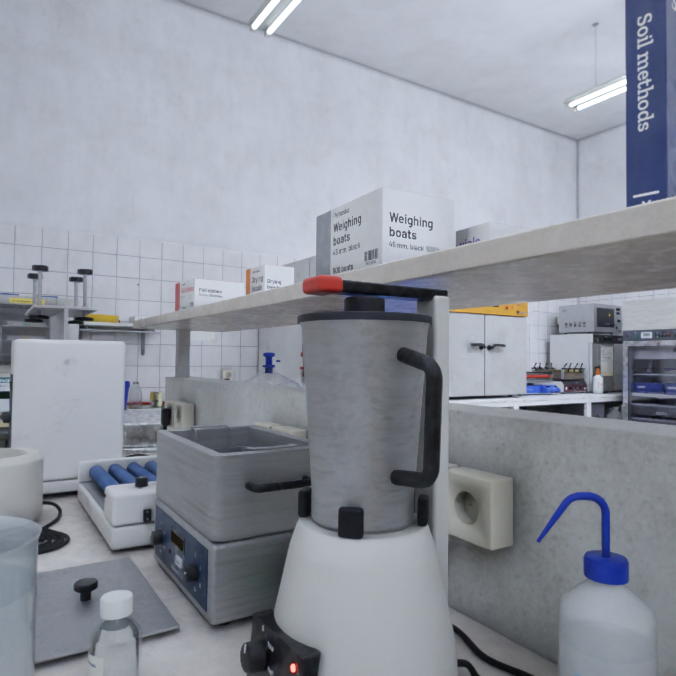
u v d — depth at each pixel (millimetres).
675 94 494
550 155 6260
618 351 5831
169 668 590
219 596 668
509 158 5898
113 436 1354
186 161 4055
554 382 5499
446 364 586
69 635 637
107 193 3763
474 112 5635
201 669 588
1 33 3454
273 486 680
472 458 723
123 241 3804
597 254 494
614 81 4054
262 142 4380
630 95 502
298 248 4531
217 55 4198
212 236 4148
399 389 499
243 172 4290
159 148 3954
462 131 5540
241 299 1100
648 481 532
